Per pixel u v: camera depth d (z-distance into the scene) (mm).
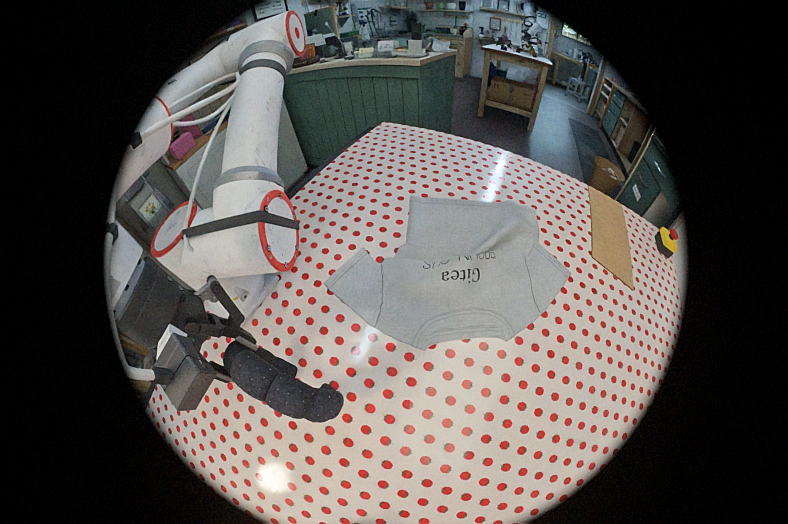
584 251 437
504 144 1956
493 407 300
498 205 521
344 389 335
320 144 1559
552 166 1760
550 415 275
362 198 565
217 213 248
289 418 307
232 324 212
